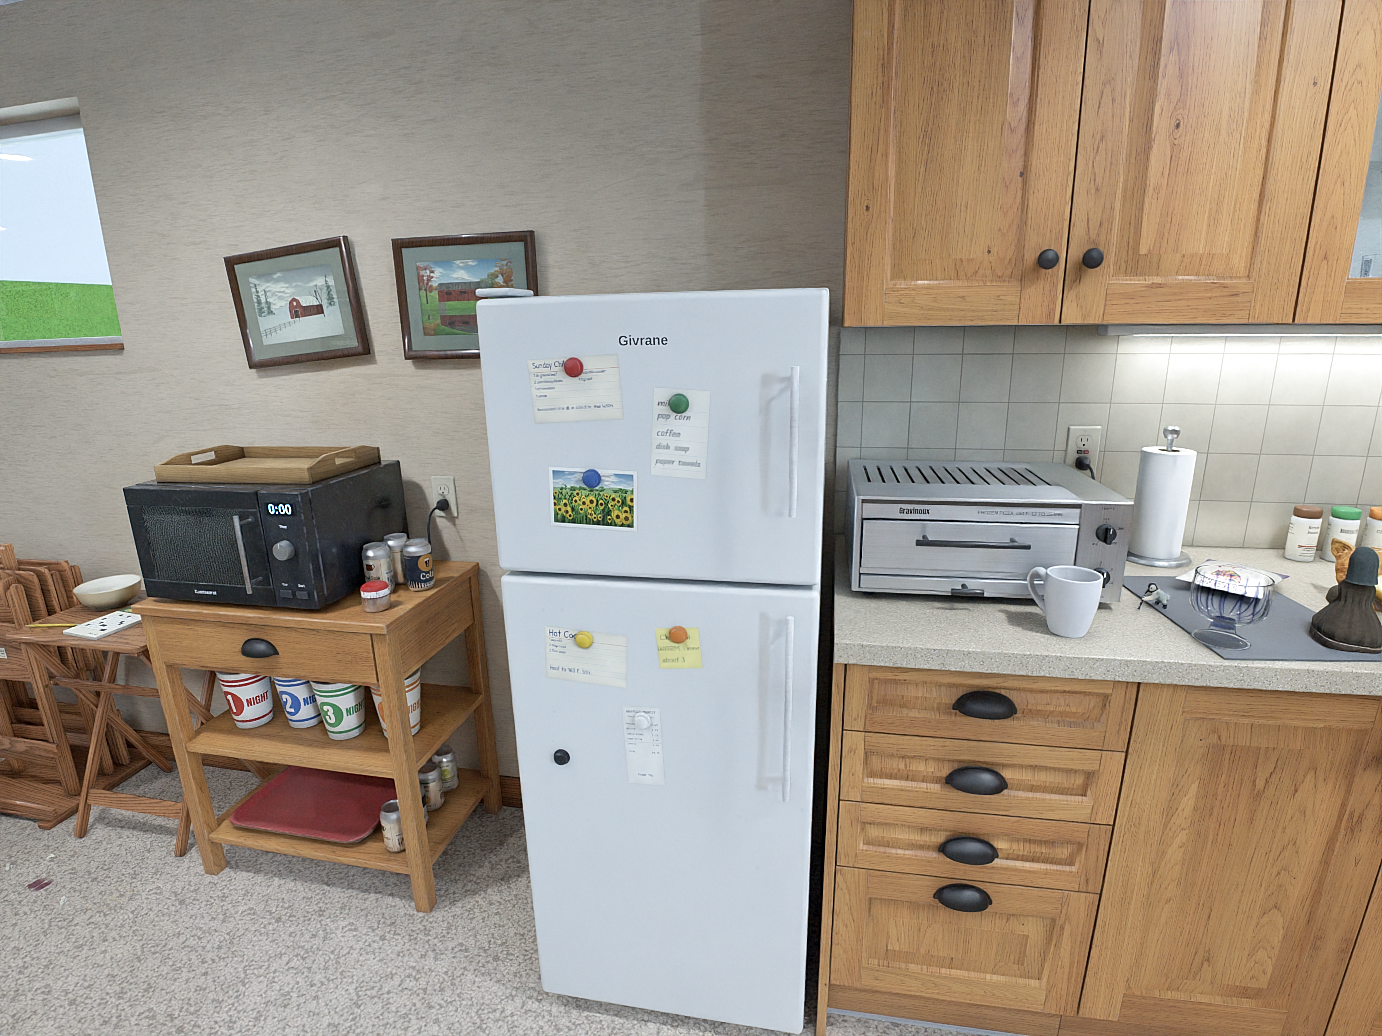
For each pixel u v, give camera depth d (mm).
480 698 2014
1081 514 1214
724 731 1243
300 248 1808
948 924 1301
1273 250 1152
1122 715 1133
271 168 1797
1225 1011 1236
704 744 1258
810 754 1224
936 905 1302
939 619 1229
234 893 1830
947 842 1252
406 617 1620
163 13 1745
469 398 1856
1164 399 1528
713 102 1558
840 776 1284
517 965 1615
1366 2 1039
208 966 1609
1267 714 1087
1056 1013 1305
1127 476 1584
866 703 1216
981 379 1592
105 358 2050
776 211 1592
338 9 1660
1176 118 1133
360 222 1788
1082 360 1541
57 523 2255
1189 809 1154
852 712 1224
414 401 1889
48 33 1820
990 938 1291
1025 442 1609
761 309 1046
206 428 2043
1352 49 1059
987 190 1216
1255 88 1101
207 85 1772
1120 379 1536
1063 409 1575
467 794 2027
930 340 1592
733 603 1177
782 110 1535
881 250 1273
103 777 2269
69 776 2150
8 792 2188
